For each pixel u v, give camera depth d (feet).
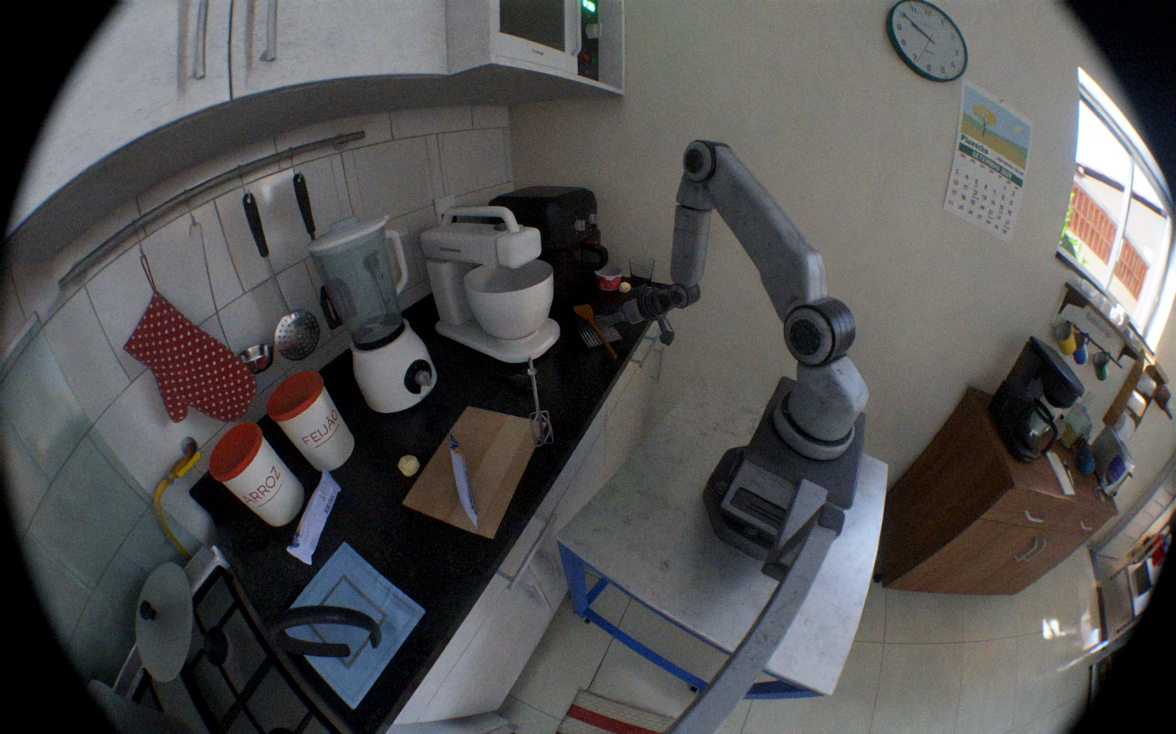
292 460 1.680
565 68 1.823
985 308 1.951
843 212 2.375
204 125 0.469
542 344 2.517
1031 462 1.362
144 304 0.727
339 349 2.240
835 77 1.680
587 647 3.100
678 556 1.616
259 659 0.723
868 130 1.822
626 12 1.997
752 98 2.151
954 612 2.292
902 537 2.930
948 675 1.564
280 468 1.319
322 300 1.763
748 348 3.649
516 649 2.246
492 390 2.261
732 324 3.573
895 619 2.647
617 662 2.944
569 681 2.758
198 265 1.032
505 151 3.293
